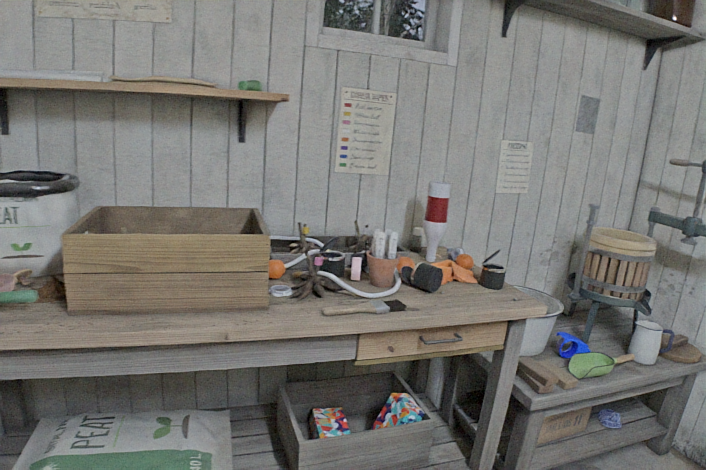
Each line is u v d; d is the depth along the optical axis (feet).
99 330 2.924
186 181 4.759
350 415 5.473
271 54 4.682
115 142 4.435
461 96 5.479
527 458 4.888
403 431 4.492
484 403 4.529
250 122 4.806
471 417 5.991
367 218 5.522
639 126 6.529
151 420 4.564
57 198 3.698
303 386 5.127
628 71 6.195
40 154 4.234
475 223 6.027
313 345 3.595
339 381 5.278
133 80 3.792
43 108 4.135
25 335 2.737
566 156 6.223
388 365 6.205
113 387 5.088
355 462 4.390
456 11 5.167
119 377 5.080
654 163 6.534
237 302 3.427
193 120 4.618
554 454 5.286
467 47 5.333
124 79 3.763
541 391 4.596
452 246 6.009
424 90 5.312
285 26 4.646
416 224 5.751
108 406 5.127
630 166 6.675
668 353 5.495
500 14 5.348
